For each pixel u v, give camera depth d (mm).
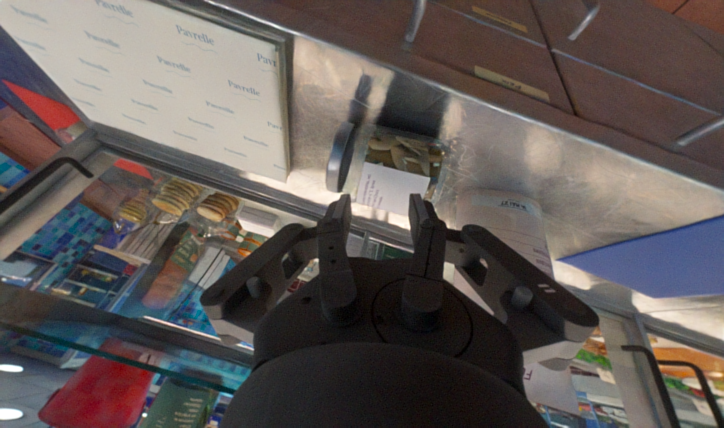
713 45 561
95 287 4537
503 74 249
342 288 76
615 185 232
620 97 286
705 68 440
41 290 4031
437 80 197
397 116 230
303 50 201
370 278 91
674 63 411
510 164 243
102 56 237
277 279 110
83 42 229
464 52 255
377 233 420
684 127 282
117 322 551
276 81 211
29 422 2364
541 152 223
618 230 281
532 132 209
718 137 290
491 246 103
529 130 208
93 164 407
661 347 744
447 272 695
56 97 478
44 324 4145
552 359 78
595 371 1135
